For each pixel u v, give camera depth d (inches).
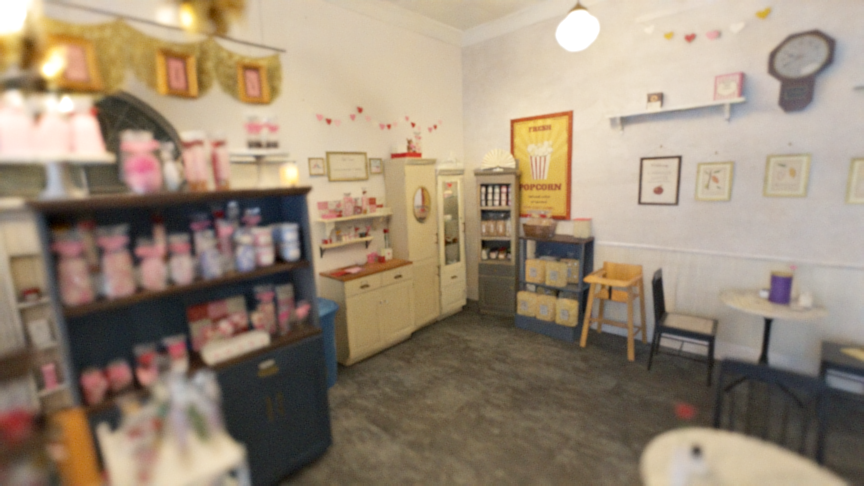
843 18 110.03
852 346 111.32
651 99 141.15
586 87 161.25
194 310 82.56
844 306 118.42
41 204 57.03
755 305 114.62
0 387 36.79
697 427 105.72
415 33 177.42
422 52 181.68
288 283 99.96
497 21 180.42
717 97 128.33
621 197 158.14
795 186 121.84
